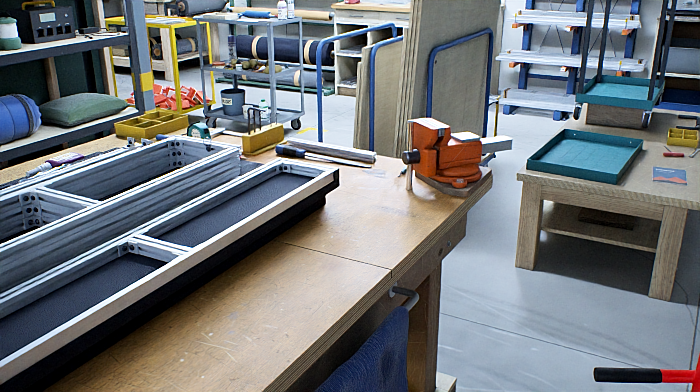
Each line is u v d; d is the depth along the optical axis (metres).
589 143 3.453
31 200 1.323
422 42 3.120
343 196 1.686
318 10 7.241
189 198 1.456
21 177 1.832
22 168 1.903
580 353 2.581
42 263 1.139
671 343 2.641
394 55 3.640
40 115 3.455
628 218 3.200
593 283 3.097
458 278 3.149
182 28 8.264
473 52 3.808
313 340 1.087
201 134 2.059
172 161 1.662
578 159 3.209
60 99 3.744
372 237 1.456
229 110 5.470
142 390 0.970
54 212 1.320
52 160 1.797
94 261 1.175
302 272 1.307
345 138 5.328
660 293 2.943
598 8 5.861
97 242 1.248
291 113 5.556
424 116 3.373
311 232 1.482
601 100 3.653
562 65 5.737
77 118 3.607
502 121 5.787
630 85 4.109
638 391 2.365
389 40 3.491
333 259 1.358
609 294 3.002
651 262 3.292
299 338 1.093
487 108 4.126
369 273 1.301
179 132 2.243
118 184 1.534
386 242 1.432
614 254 3.376
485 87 4.177
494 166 4.666
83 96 3.800
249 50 7.225
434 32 3.221
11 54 3.176
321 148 2.010
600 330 2.730
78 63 4.073
